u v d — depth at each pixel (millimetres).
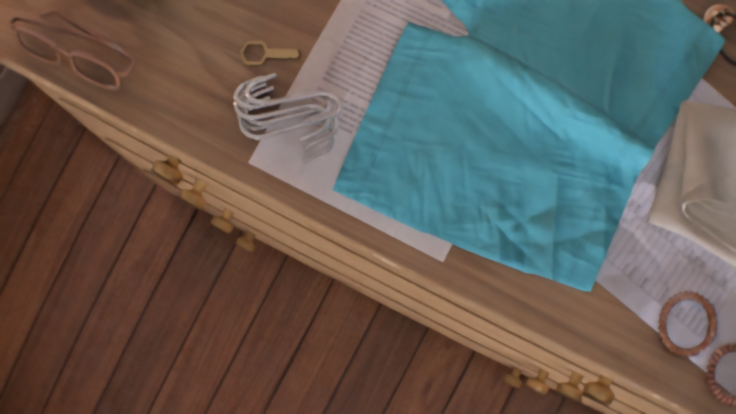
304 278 1581
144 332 1563
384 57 711
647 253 683
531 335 675
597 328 673
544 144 696
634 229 686
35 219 1599
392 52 712
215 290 1577
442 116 700
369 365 1555
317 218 689
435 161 694
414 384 1548
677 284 678
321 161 696
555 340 672
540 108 693
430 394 1545
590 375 899
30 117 1635
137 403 1540
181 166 938
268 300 1574
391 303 1342
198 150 698
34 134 1630
